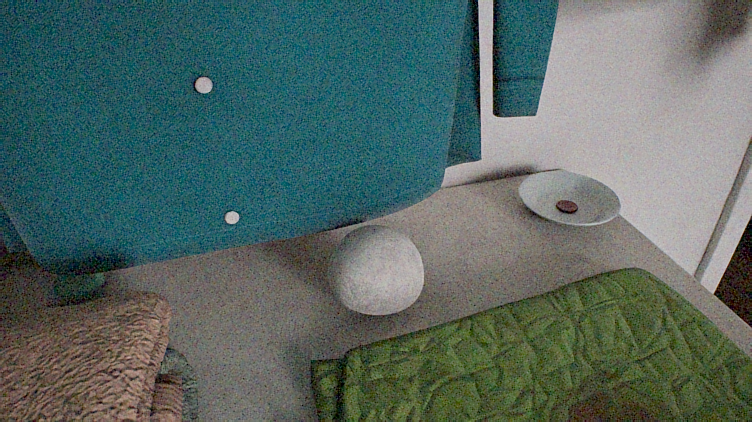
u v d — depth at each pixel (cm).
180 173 29.4
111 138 26.8
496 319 31.1
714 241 66.6
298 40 26.1
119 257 30.2
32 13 21.8
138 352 19.2
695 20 45.0
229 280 38.1
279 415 27.4
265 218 32.5
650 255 37.7
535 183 45.8
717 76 49.9
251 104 27.7
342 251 31.1
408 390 27.2
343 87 28.3
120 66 24.8
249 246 41.9
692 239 65.9
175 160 28.9
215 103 27.1
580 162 51.9
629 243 39.2
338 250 31.5
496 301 34.5
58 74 23.7
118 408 16.5
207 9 23.4
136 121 26.8
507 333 30.1
